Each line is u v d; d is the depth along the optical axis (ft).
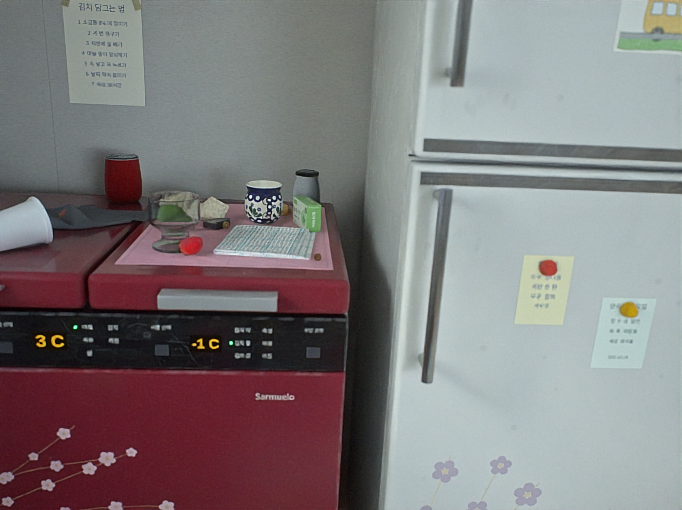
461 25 2.892
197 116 5.522
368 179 5.387
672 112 3.275
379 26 4.920
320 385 3.718
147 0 5.211
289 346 3.628
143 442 3.765
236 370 3.677
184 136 5.568
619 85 3.215
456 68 2.952
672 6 3.109
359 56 5.449
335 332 3.618
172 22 5.274
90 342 3.546
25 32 5.230
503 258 3.470
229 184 5.724
